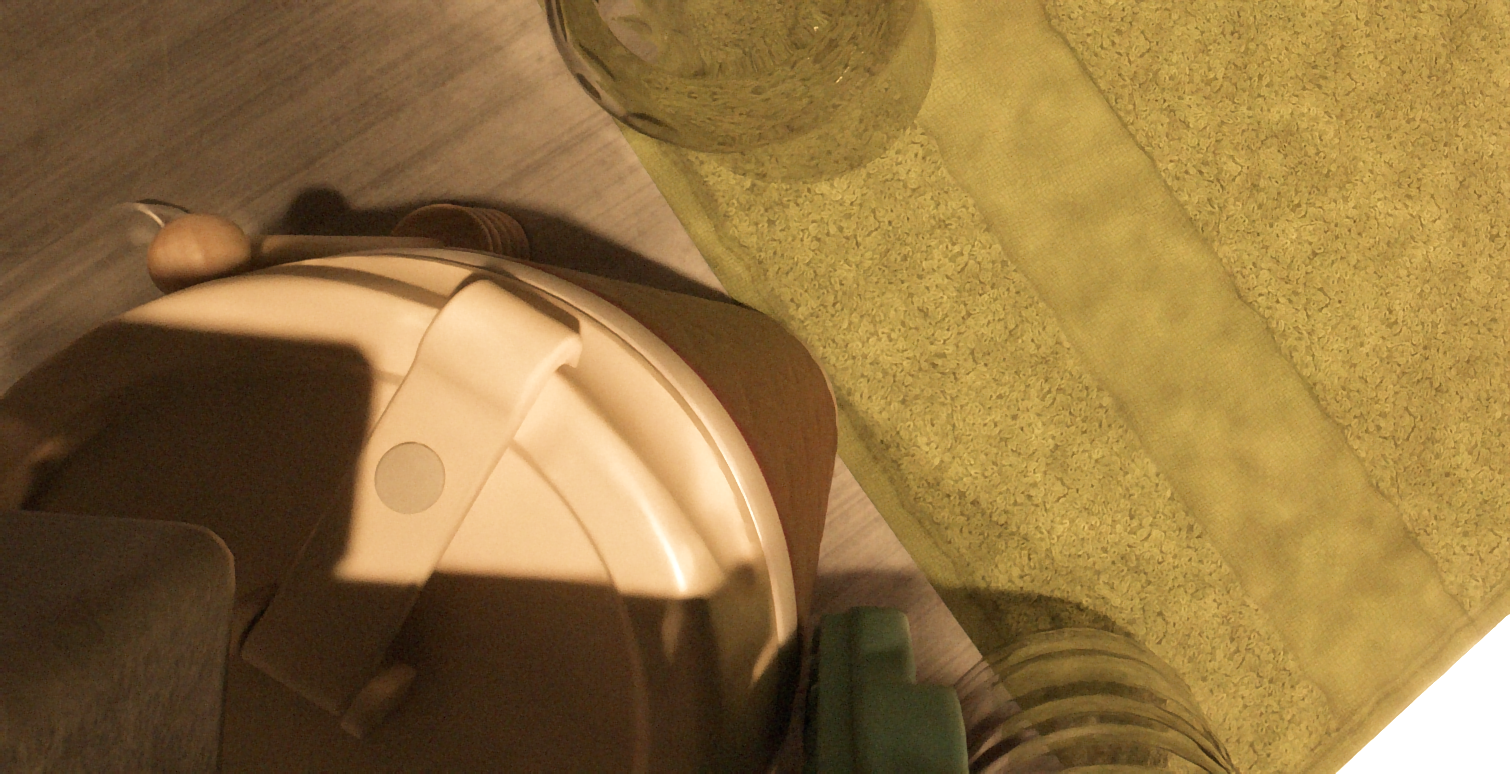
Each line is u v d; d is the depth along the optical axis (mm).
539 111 259
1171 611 269
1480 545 291
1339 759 272
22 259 225
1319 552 281
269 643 104
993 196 278
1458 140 311
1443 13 317
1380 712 277
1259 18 303
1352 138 303
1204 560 273
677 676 113
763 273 261
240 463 111
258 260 161
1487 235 308
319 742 109
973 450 265
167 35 241
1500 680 290
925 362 266
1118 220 284
